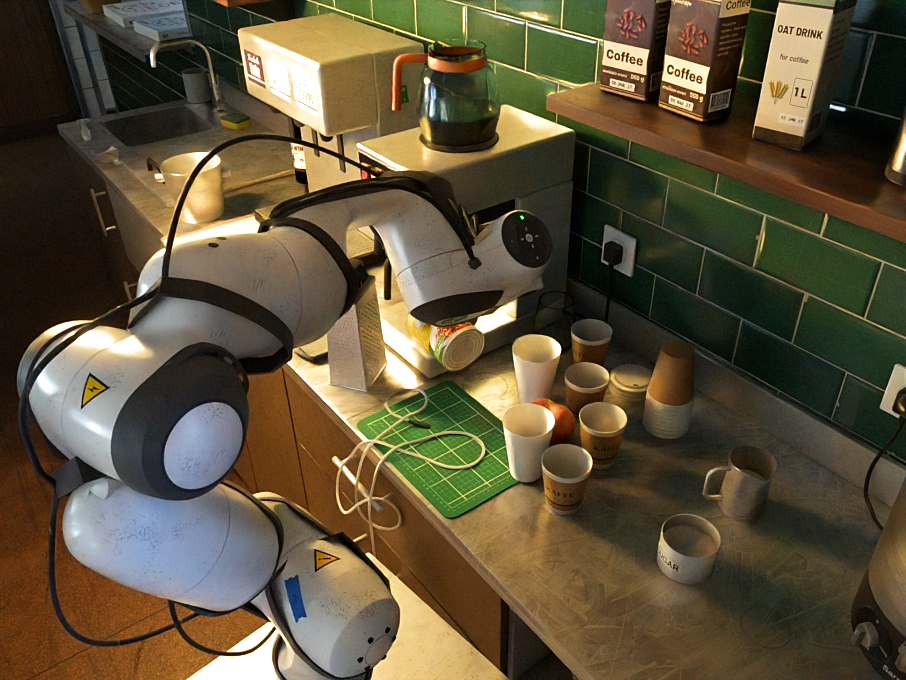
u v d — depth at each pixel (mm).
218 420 572
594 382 1438
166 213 2200
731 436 1393
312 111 1710
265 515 748
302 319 685
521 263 867
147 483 554
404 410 1462
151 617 2153
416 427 1421
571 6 1438
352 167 1939
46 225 4211
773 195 1237
